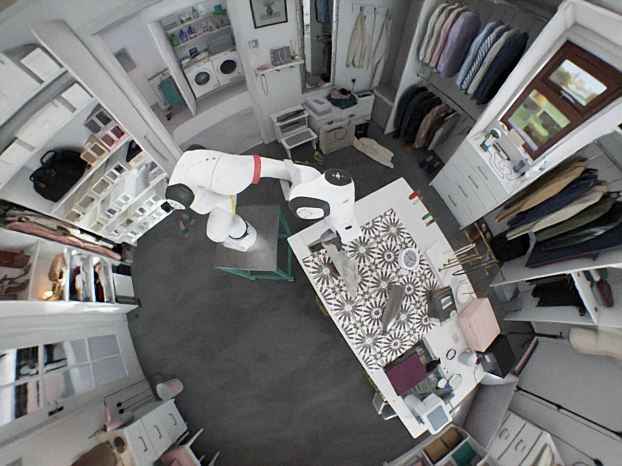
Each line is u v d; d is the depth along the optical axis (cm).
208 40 239.1
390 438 105.3
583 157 51.1
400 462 83.7
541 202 90.6
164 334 149.7
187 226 200.7
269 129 225.2
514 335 135.5
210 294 172.7
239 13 81.4
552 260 79.1
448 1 66.0
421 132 190.0
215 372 139.3
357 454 98.8
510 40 54.3
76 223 90.0
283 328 162.7
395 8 113.6
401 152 237.9
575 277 60.5
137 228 170.5
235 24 88.2
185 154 47.5
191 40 205.0
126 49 180.7
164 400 97.2
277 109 203.1
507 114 112.9
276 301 172.5
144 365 128.5
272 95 181.3
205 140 253.8
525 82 73.2
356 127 223.7
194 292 172.4
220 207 76.7
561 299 82.1
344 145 234.6
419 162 232.4
